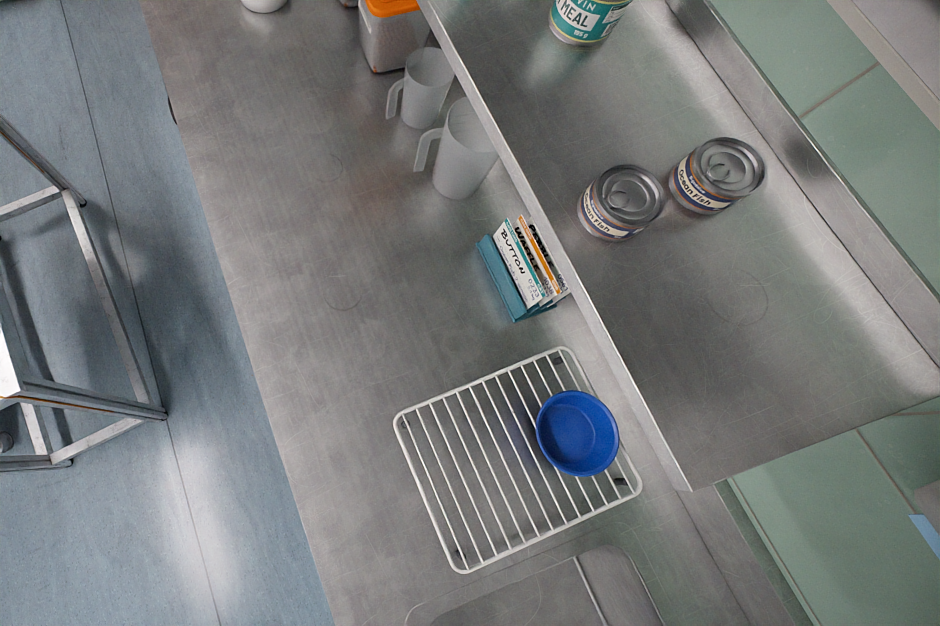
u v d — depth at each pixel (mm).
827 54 421
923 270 410
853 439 507
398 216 897
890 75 390
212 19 1027
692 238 451
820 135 444
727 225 455
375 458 775
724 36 487
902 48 379
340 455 776
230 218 892
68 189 1760
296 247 877
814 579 611
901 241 416
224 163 926
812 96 440
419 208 903
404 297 853
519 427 762
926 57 369
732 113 492
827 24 415
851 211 436
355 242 881
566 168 471
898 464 478
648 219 421
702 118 490
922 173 391
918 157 390
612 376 817
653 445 413
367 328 836
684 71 506
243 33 1017
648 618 748
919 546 487
